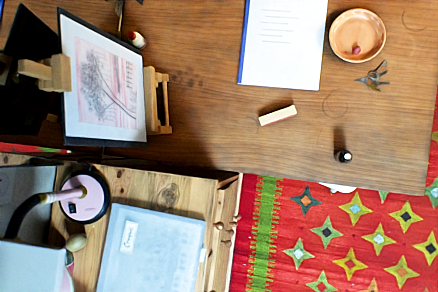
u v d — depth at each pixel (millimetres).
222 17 1188
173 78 1202
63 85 741
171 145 1196
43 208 950
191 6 1202
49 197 777
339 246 1831
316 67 1144
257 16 1171
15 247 567
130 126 1012
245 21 1173
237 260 1890
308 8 1152
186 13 1204
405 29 1117
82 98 824
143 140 1075
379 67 1118
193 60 1196
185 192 921
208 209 913
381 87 1121
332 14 1146
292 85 1151
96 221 937
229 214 1514
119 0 1225
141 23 1222
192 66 1196
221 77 1183
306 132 1144
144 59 1217
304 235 1854
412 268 1786
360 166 1121
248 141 1166
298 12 1156
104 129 895
